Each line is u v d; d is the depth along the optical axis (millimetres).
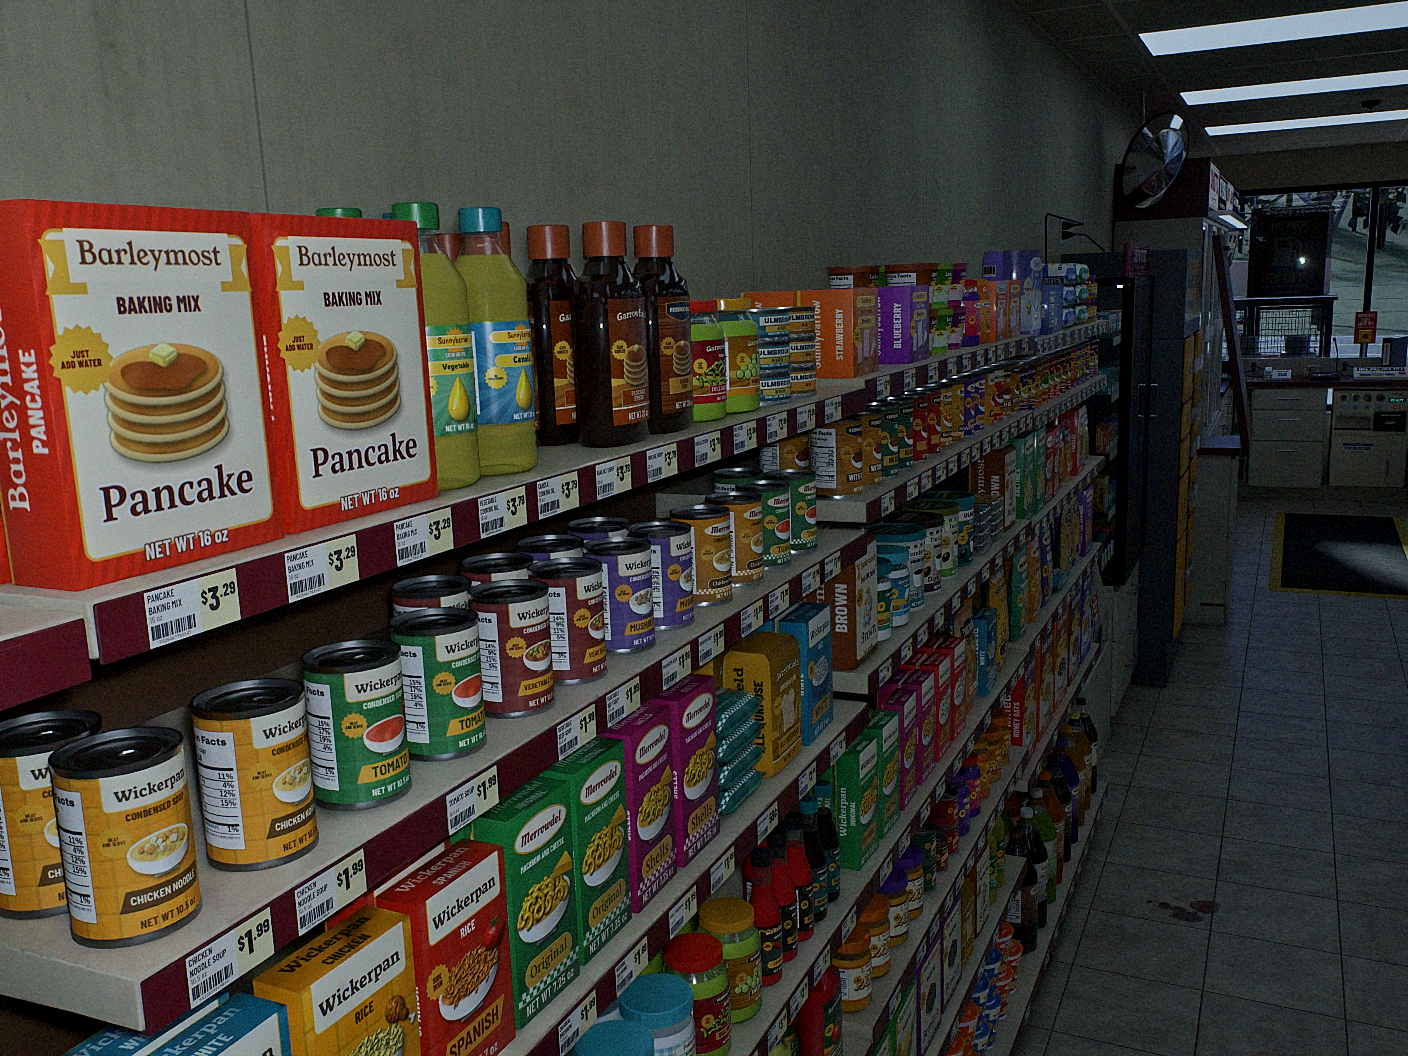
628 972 1133
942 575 2304
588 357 1108
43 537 628
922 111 3290
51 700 962
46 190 1011
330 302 775
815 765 1572
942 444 2211
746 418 1332
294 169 1254
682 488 1890
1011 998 2922
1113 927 3494
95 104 1048
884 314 1950
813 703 1620
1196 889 3694
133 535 653
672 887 1247
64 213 609
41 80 1004
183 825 695
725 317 1462
